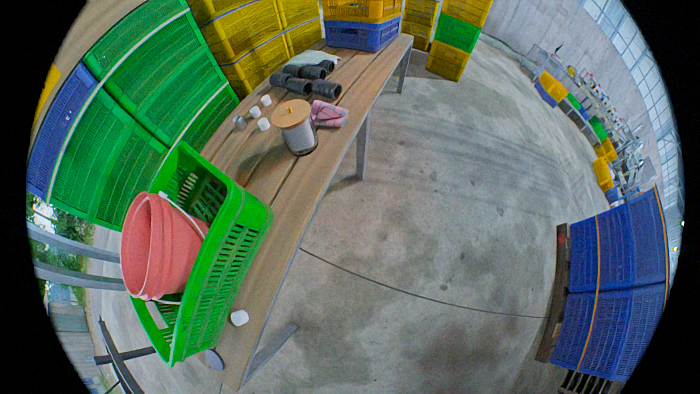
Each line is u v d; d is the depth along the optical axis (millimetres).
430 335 625
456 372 505
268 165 387
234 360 205
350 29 717
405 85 1297
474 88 1374
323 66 494
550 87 1323
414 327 650
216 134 443
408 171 964
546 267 676
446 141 1055
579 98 1539
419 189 921
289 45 1116
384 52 621
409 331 643
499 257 753
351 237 830
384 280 750
